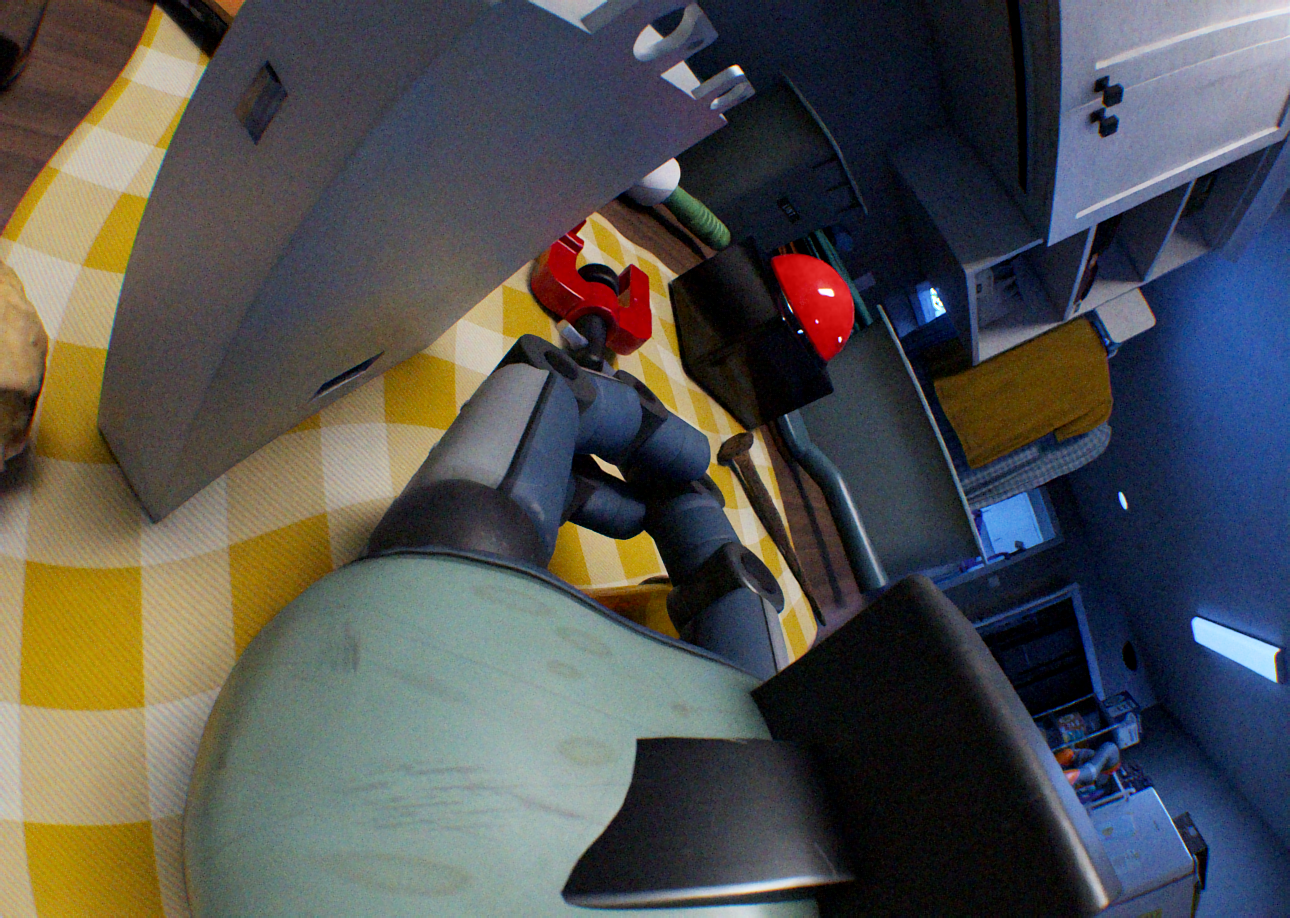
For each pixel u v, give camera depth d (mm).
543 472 64
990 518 7587
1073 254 871
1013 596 5225
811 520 463
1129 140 483
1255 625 1387
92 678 57
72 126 67
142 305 51
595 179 101
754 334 324
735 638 100
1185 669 2415
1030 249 1132
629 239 369
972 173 811
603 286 245
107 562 68
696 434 138
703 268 374
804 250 743
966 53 566
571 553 192
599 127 70
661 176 374
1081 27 309
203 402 56
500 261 120
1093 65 356
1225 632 1684
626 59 50
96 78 71
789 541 362
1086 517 4688
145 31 85
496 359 198
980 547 439
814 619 371
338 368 102
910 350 1528
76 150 68
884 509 504
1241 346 1144
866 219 1109
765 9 579
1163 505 2423
